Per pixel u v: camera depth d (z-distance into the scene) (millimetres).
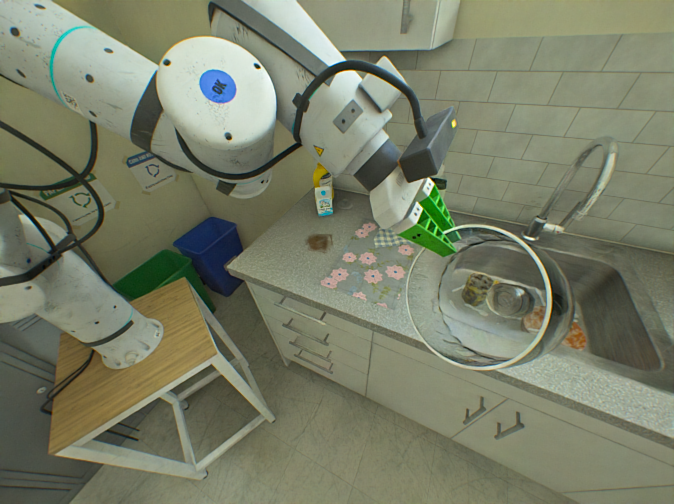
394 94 246
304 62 230
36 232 481
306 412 1286
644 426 457
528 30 605
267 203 1466
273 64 235
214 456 1063
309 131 263
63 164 333
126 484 1109
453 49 684
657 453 545
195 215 1726
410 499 1036
